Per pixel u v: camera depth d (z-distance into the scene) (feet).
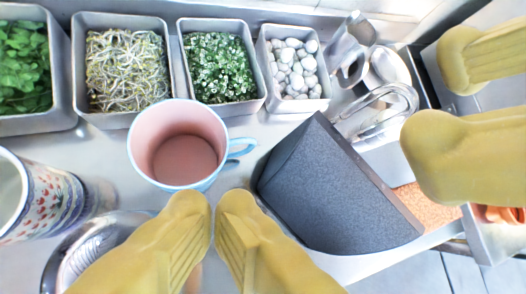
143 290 0.212
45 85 0.895
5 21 0.883
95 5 0.974
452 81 0.379
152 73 1.011
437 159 0.209
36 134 0.918
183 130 1.026
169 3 1.041
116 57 0.986
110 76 0.960
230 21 1.170
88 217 0.902
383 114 1.328
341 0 1.363
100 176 0.951
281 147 1.056
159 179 0.998
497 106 1.534
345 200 0.849
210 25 1.159
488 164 0.181
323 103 1.262
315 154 0.836
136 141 0.732
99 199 0.929
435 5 1.602
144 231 0.268
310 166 0.848
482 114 0.214
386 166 1.475
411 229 0.854
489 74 0.346
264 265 0.238
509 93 1.469
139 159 0.753
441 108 1.861
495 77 0.346
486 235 1.699
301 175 0.871
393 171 1.483
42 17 0.929
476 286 5.150
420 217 1.410
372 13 1.484
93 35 0.982
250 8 1.171
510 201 0.188
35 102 0.873
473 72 0.356
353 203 0.846
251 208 0.332
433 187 0.224
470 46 0.340
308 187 0.880
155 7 1.045
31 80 0.854
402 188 1.442
